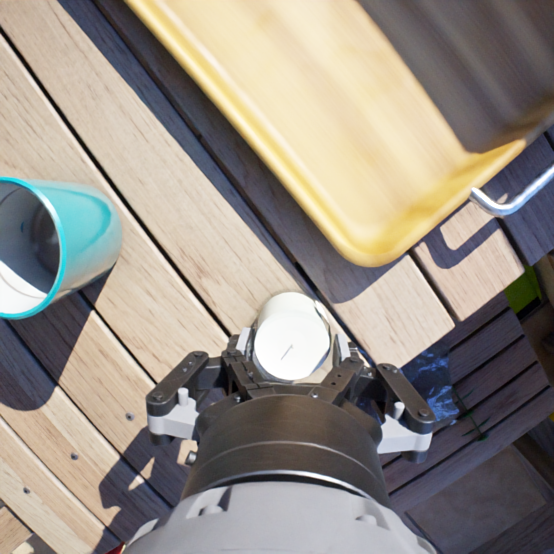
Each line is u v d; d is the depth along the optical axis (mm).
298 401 150
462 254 319
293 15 281
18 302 240
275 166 275
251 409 148
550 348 1069
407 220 299
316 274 319
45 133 295
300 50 286
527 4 281
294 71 288
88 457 343
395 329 328
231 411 153
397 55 287
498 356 647
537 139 305
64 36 282
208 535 79
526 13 282
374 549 78
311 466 117
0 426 336
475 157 296
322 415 145
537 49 287
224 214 310
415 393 207
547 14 282
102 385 331
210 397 334
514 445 875
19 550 1204
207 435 151
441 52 287
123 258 313
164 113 296
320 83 290
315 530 79
